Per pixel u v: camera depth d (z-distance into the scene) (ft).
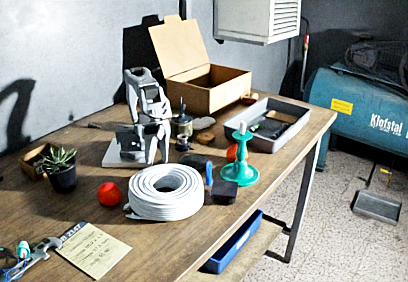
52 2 2.976
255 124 3.640
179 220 2.321
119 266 1.925
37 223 2.211
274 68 7.961
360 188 7.308
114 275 1.858
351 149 8.933
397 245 5.584
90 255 1.978
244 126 2.559
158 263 1.964
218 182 2.557
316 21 8.187
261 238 4.933
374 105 6.410
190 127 3.323
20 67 2.951
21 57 2.920
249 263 4.493
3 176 2.718
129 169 2.880
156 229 2.235
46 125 3.460
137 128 2.751
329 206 6.781
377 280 4.898
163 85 4.799
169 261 1.982
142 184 2.392
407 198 6.869
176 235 2.188
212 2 5.184
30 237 2.076
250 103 4.123
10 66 2.846
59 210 2.360
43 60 3.158
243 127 2.562
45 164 2.424
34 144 3.260
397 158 8.263
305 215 6.558
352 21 7.560
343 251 5.606
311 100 7.233
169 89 3.971
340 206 6.764
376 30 7.254
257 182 2.727
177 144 3.154
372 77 6.332
